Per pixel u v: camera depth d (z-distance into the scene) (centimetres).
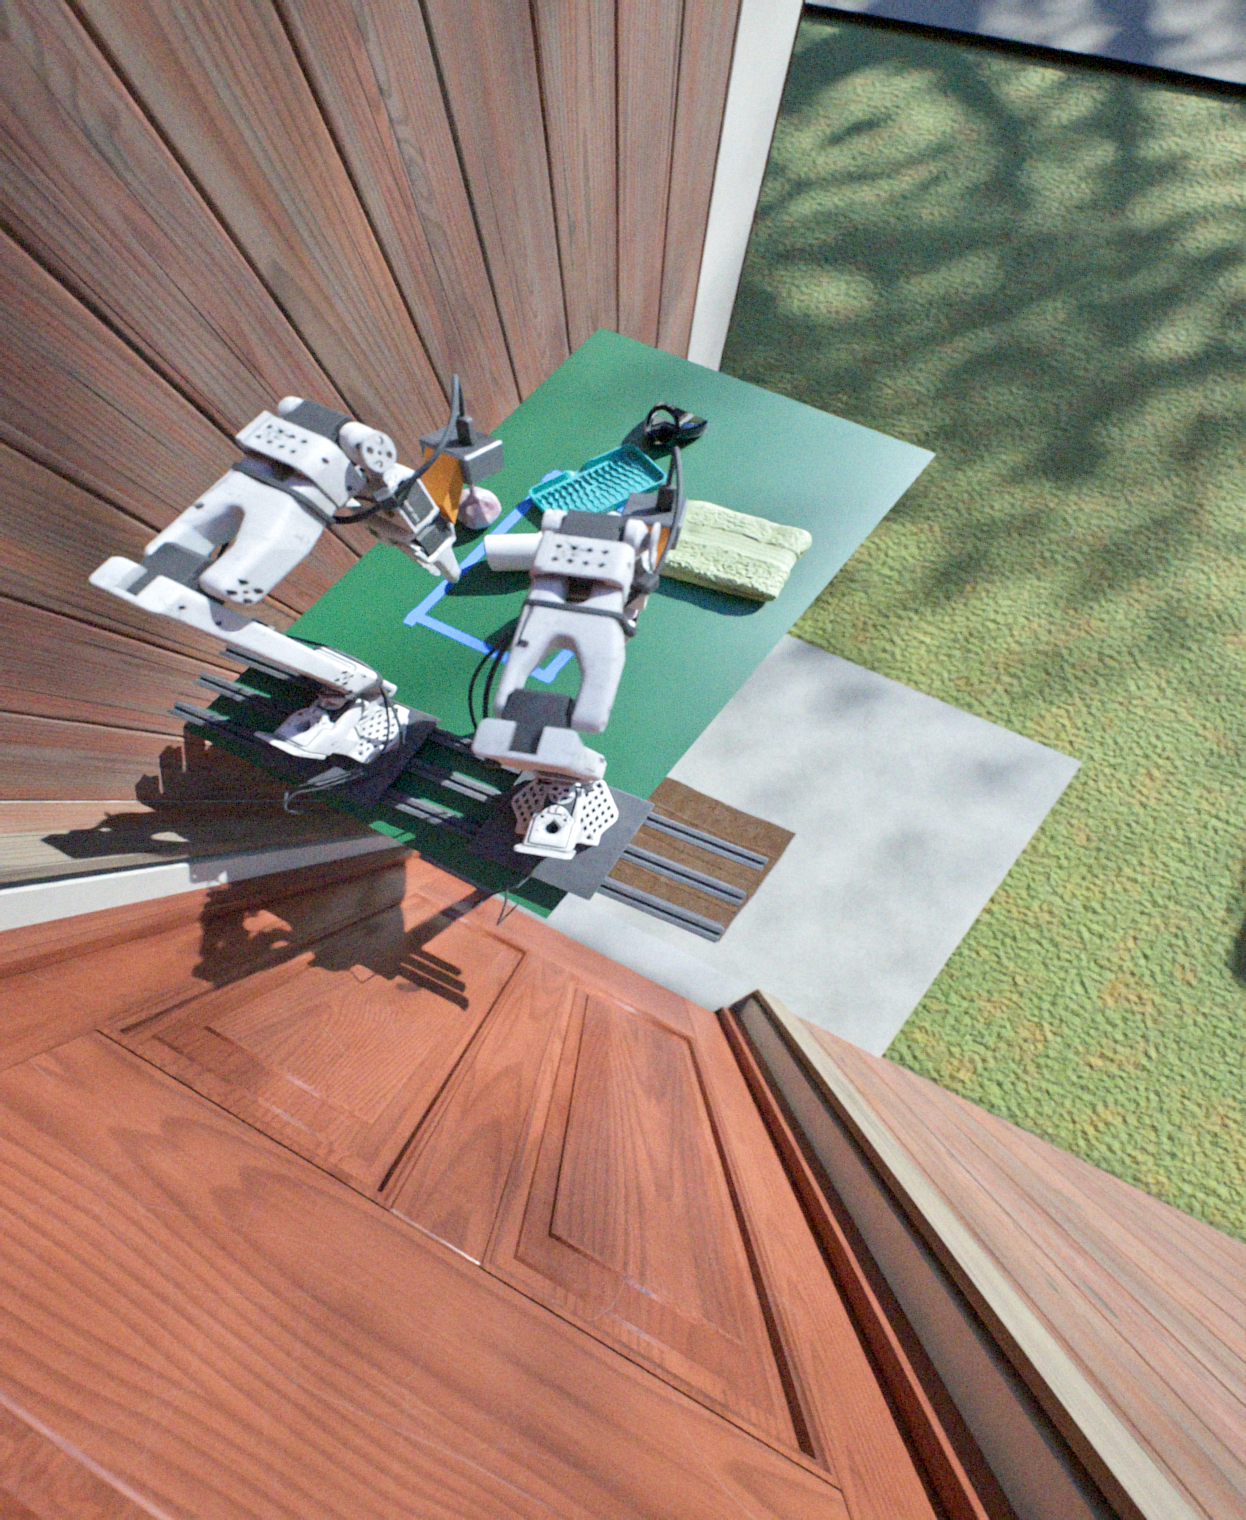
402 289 44.2
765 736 122.1
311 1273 29.2
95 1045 36.4
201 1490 20.4
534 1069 58.6
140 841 48.6
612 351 57.7
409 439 55.6
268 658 28.5
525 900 45.6
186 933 52.9
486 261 48.8
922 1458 35.4
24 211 26.2
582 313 63.9
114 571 22.5
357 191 37.0
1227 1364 52.7
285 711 47.7
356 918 74.4
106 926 45.4
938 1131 80.1
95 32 24.4
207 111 28.8
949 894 113.8
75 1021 37.5
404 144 37.2
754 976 111.2
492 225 46.7
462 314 50.4
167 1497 19.9
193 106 28.3
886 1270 49.5
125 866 48.2
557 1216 41.1
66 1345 22.4
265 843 63.5
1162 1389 43.5
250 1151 34.3
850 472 53.9
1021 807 117.4
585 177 51.1
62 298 29.2
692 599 51.2
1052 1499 32.2
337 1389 25.1
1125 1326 50.5
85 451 34.5
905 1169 58.1
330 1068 44.8
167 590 22.2
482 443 29.9
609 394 56.5
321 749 40.4
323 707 39.8
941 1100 98.2
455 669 50.2
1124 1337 48.6
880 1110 77.0
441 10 33.8
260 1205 31.4
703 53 52.3
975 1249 48.5
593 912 114.2
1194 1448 38.4
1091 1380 40.3
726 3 50.5
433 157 39.2
